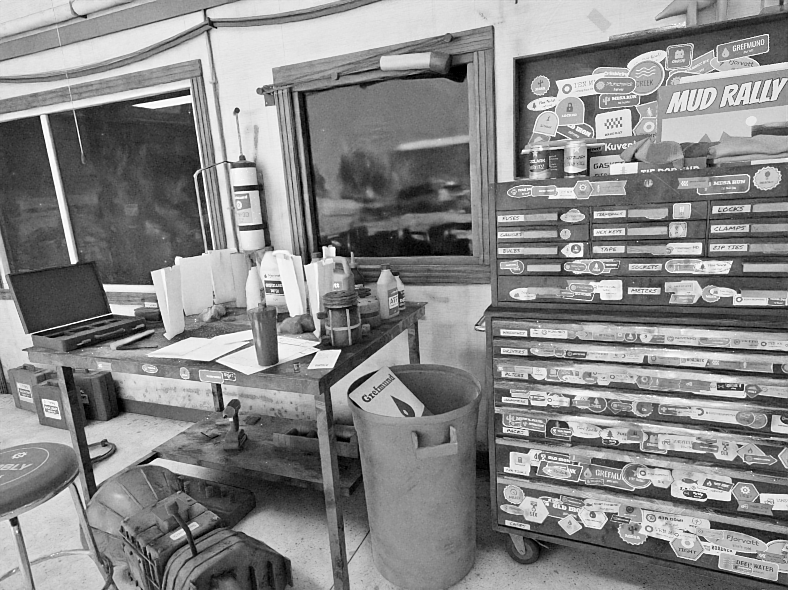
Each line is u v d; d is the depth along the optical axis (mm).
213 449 2481
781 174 1317
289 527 2180
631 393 1516
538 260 1606
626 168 1473
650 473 1565
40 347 2013
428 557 1745
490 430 1749
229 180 2738
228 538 1683
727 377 1400
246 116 2606
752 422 1424
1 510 1312
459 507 1746
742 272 1397
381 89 4053
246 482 2545
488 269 2258
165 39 2646
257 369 1576
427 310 2442
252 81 2547
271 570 1718
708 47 1768
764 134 1468
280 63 2463
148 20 2686
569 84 1958
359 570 1908
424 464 1656
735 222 1378
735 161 1370
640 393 1512
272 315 1558
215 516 1763
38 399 3346
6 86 3265
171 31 2673
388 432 1639
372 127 3915
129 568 1776
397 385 1965
